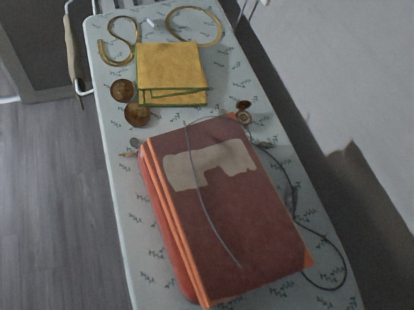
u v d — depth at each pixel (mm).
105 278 1206
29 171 1479
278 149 653
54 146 1545
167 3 925
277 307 496
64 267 1237
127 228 587
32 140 1570
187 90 746
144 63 798
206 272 445
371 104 511
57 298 1175
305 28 647
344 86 565
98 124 1599
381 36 473
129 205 611
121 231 586
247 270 443
